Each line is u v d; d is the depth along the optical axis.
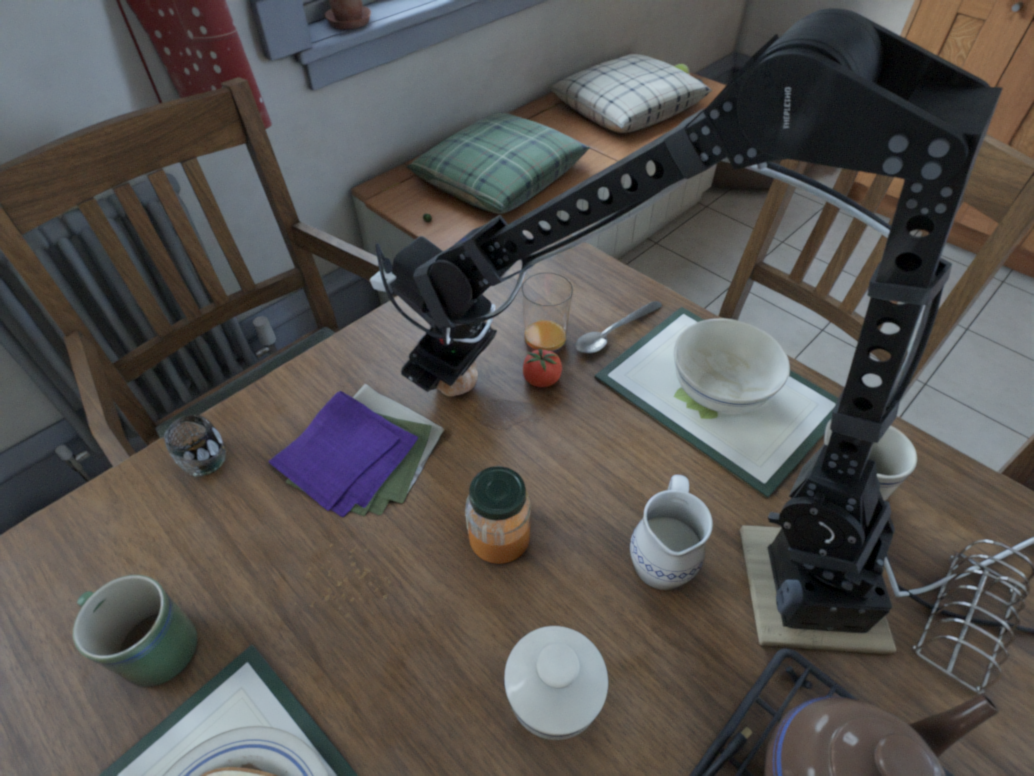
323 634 0.708
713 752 0.616
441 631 0.710
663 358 0.972
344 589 0.742
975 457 1.776
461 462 0.856
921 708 0.657
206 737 0.637
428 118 1.914
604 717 0.653
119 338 1.460
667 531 0.744
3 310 1.368
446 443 0.877
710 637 0.705
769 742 0.571
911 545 0.775
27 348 1.444
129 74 1.303
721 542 0.779
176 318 1.616
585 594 0.737
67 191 1.037
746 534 0.773
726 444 0.868
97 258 1.330
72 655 0.695
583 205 1.936
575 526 0.794
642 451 0.867
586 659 0.612
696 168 0.473
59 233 1.273
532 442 0.877
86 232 1.301
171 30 1.258
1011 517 0.800
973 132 0.350
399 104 1.813
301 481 0.827
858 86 0.360
